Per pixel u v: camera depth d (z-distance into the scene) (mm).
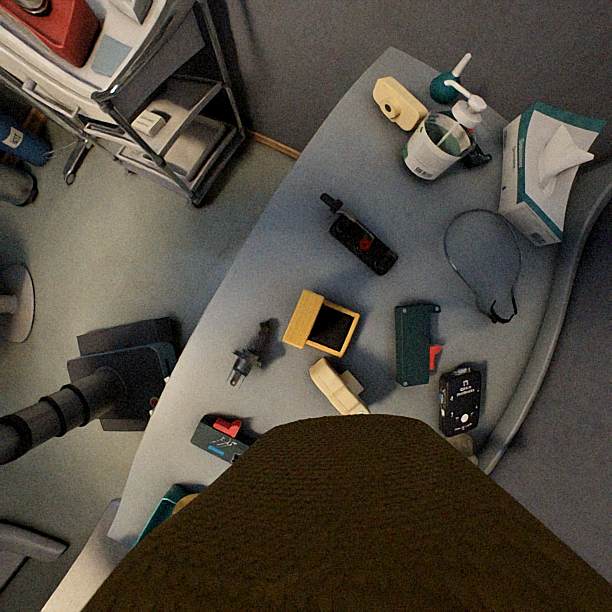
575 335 274
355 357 351
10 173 1040
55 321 1194
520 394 334
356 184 350
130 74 329
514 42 295
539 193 279
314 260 350
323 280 350
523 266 354
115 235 1198
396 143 351
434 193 352
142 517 347
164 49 415
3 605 1193
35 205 1187
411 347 329
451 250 352
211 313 348
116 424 1067
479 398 328
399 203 351
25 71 422
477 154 330
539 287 355
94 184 1194
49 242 1191
